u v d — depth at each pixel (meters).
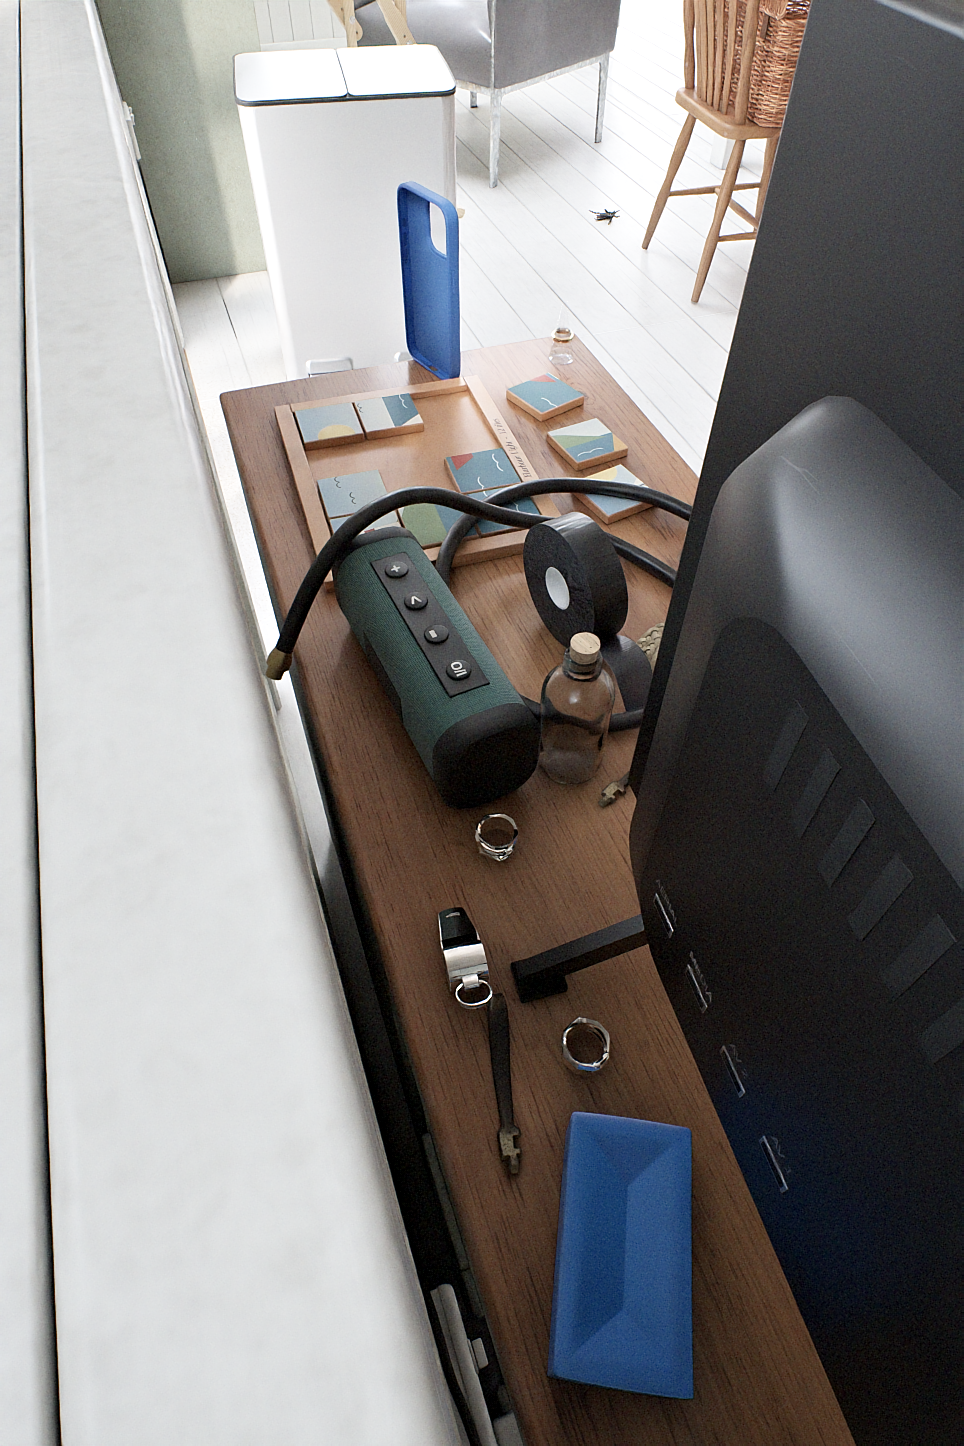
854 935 0.197
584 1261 0.321
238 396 0.759
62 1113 0.081
